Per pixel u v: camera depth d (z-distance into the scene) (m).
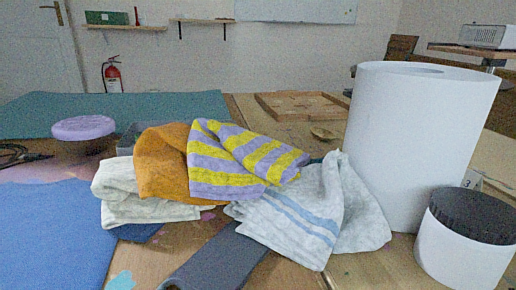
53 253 0.363
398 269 0.368
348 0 3.148
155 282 0.335
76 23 2.728
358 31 3.329
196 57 3.079
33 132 0.695
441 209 0.334
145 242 0.394
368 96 0.397
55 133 0.568
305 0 3.055
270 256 0.379
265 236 0.394
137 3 2.762
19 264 0.345
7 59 2.605
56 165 0.579
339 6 3.155
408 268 0.370
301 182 0.486
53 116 0.816
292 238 0.378
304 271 0.359
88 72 2.924
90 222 0.420
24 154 0.610
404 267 0.371
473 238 0.309
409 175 0.390
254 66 3.248
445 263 0.337
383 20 3.336
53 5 2.492
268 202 0.440
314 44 3.285
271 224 0.399
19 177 0.532
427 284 0.348
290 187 0.475
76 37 2.776
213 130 0.493
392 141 0.384
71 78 2.757
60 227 0.407
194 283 0.326
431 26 2.903
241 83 3.299
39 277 0.330
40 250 0.367
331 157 0.438
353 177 0.425
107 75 2.826
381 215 0.395
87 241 0.385
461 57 2.596
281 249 0.377
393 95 0.366
